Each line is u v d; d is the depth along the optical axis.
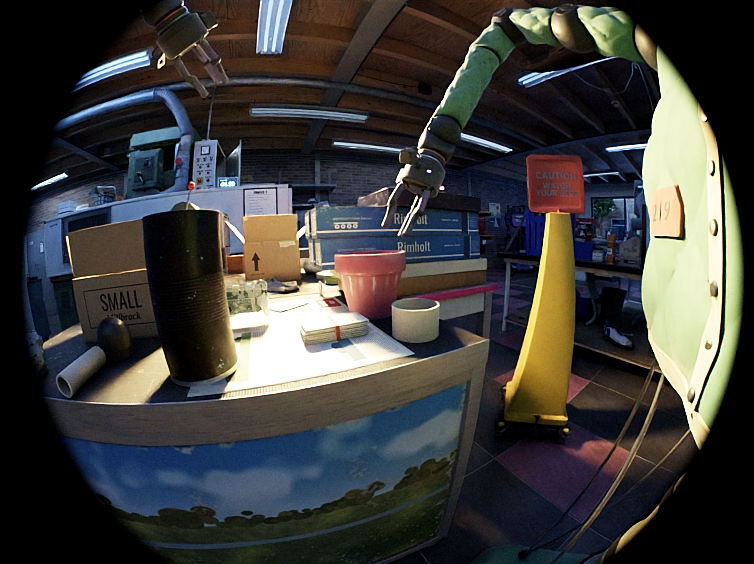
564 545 0.376
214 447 0.226
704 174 0.060
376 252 0.570
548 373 0.913
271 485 0.261
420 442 0.357
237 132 3.302
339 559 0.340
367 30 1.452
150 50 0.926
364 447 0.313
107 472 0.148
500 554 0.349
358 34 1.498
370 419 0.310
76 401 0.131
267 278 0.863
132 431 0.169
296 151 4.531
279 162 4.436
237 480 0.240
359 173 5.141
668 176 0.112
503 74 2.200
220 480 0.230
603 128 2.686
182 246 0.216
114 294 0.312
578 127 3.116
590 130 2.987
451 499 0.427
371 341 0.384
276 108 2.471
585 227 2.138
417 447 0.357
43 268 2.011
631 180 4.786
